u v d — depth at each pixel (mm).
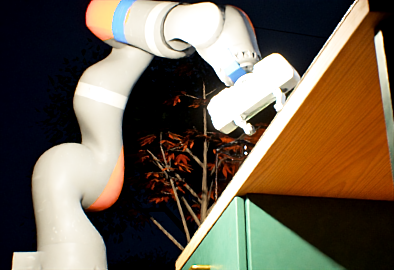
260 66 1577
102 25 1899
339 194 1427
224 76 1624
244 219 1401
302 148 1224
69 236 1841
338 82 1021
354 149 1231
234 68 1604
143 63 2000
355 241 1412
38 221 1890
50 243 1843
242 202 1413
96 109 1935
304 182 1366
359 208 1442
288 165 1290
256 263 1356
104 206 1995
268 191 1406
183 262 1870
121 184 2018
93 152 1966
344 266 1388
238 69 1605
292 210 1412
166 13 1763
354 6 910
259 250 1367
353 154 1250
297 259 1375
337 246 1401
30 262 1846
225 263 1453
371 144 1214
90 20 1926
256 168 1300
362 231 1423
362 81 1019
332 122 1136
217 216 1543
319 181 1362
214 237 1560
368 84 1027
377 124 1145
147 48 1853
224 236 1476
